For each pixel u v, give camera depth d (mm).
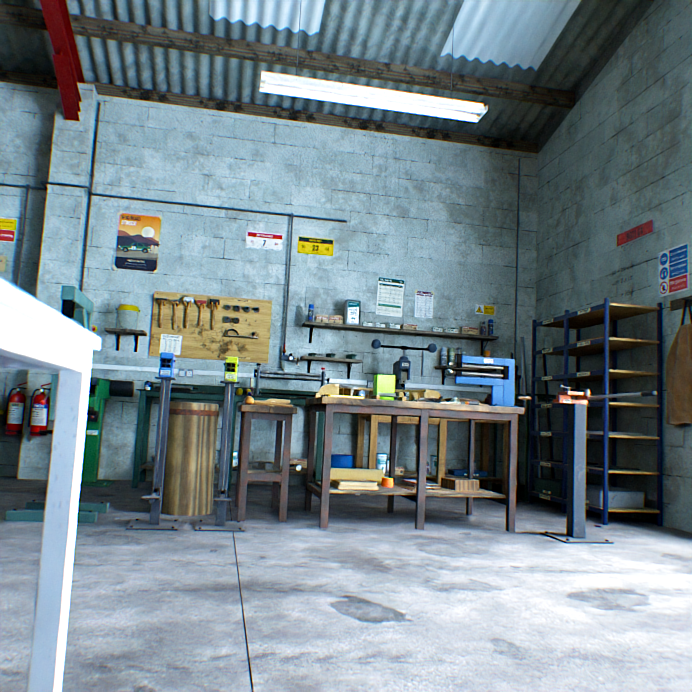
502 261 7727
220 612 2383
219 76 7039
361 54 6749
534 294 7764
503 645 2176
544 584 3068
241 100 7349
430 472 7114
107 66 6916
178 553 3343
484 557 3636
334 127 7488
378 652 2051
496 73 7011
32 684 930
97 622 2201
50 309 740
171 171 7084
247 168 7249
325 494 4371
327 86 5101
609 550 4047
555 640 2255
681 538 4669
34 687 930
